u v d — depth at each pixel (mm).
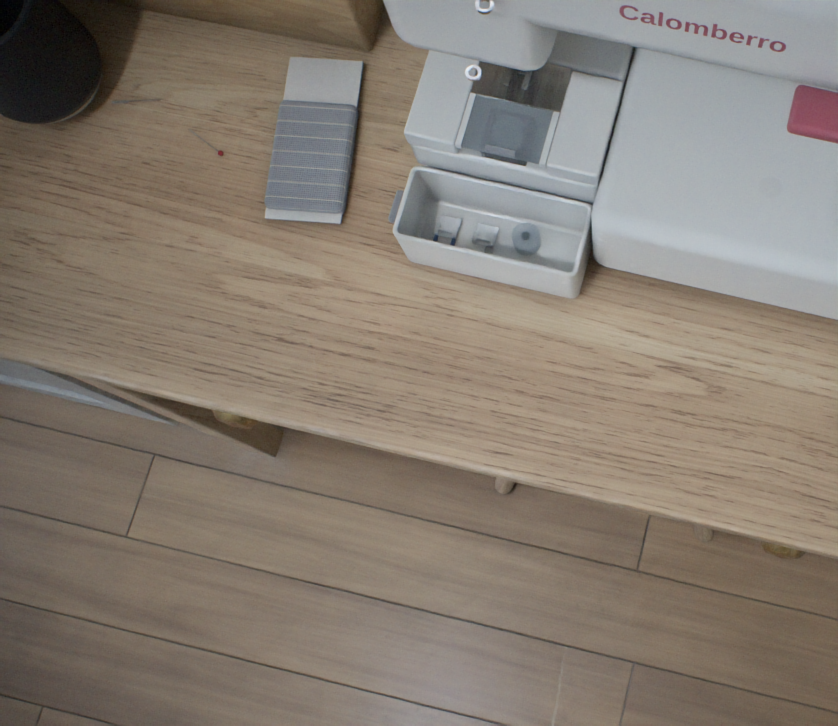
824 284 583
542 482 630
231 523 1359
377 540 1355
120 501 1365
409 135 590
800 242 575
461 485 1372
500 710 1308
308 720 1304
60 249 662
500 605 1337
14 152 676
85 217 666
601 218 580
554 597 1340
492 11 452
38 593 1338
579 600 1339
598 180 591
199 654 1322
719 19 417
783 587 1345
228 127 681
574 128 590
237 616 1333
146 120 682
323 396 641
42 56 613
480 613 1335
